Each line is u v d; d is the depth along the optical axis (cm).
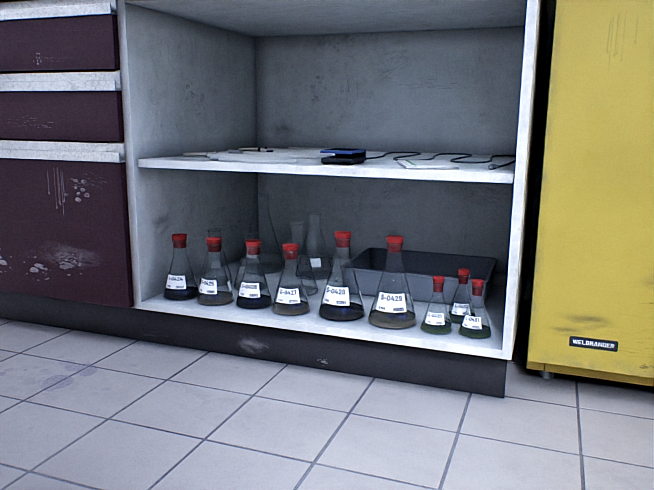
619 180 115.6
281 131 195.1
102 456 102.7
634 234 116.5
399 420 115.7
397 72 178.9
